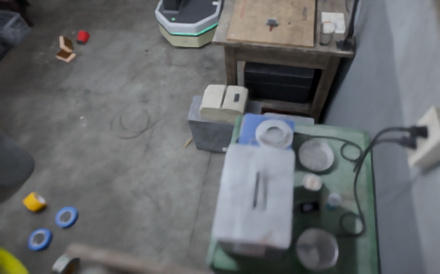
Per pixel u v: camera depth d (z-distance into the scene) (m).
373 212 0.836
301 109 1.823
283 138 0.902
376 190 0.868
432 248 0.554
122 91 2.310
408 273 0.627
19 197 1.882
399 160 0.744
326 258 0.722
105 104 2.250
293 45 1.336
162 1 2.312
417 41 0.730
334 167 0.916
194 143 2.024
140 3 2.907
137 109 2.207
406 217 0.668
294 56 1.448
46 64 2.523
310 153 0.944
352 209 0.844
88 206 1.825
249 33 1.384
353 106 1.244
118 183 1.897
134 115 2.179
